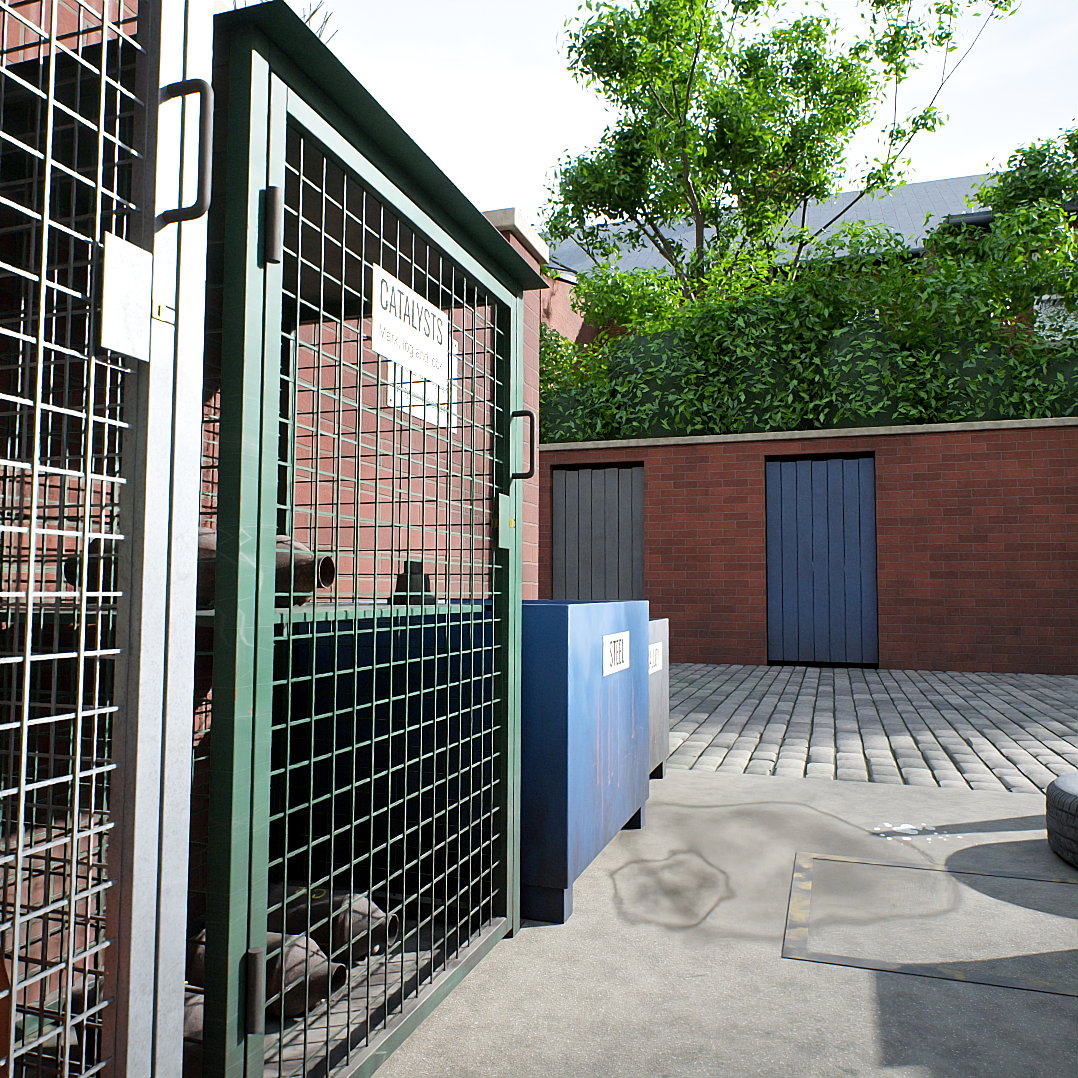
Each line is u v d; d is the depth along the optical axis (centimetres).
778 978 146.6
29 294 90.0
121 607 77.3
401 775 181.6
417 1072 117.5
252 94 92.4
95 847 142.2
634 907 179.0
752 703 505.0
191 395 82.9
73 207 88.9
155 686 77.9
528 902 172.3
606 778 198.8
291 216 141.3
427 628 181.7
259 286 93.0
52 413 135.6
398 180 123.7
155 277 78.7
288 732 98.9
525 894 172.6
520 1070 118.1
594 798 188.6
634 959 153.8
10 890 127.4
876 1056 122.1
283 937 97.4
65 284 138.3
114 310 74.1
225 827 87.7
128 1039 74.4
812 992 141.5
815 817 250.9
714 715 455.6
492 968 149.9
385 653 184.5
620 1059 121.0
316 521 104.9
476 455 298.0
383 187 119.5
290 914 151.2
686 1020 132.1
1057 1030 129.6
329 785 186.8
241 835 88.8
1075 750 359.5
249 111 92.2
